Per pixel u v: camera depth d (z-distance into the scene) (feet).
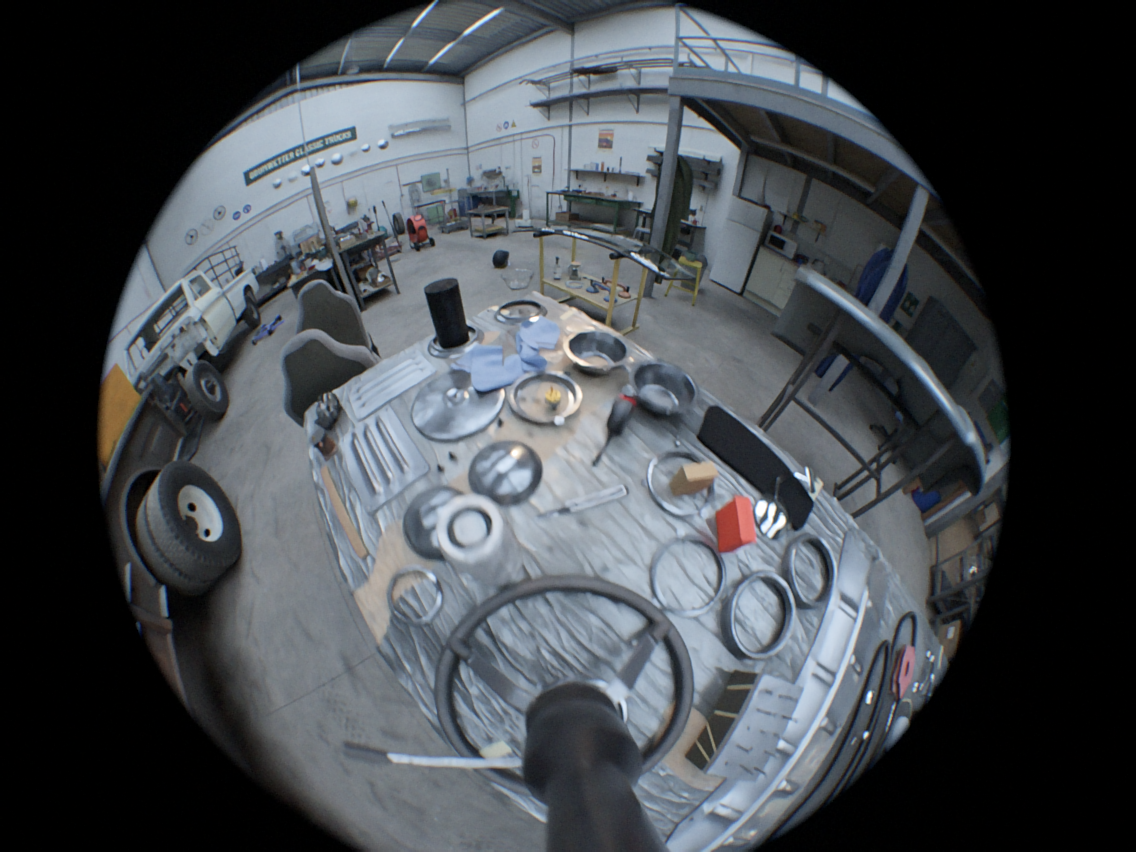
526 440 1.903
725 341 7.588
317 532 3.803
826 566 1.247
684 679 0.939
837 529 1.400
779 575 1.277
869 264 2.814
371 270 9.193
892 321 5.303
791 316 3.803
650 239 7.663
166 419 2.143
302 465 4.636
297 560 3.412
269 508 3.923
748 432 1.936
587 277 7.320
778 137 3.066
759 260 8.660
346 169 12.020
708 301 9.467
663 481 1.718
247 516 3.702
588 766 0.289
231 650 1.800
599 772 0.264
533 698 0.719
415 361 2.428
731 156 6.797
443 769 1.752
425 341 2.661
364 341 5.623
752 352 7.368
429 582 1.316
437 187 19.402
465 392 2.071
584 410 2.074
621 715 0.902
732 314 8.975
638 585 1.334
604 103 8.157
